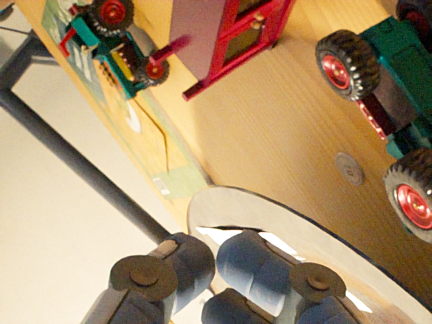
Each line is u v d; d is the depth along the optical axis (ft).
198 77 1.104
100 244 4.357
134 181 4.389
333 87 0.786
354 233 1.497
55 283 4.266
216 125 1.705
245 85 1.400
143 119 2.118
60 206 4.202
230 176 1.901
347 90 0.762
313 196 1.535
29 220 4.128
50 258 4.227
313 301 0.438
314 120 1.272
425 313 0.945
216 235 1.602
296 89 1.238
